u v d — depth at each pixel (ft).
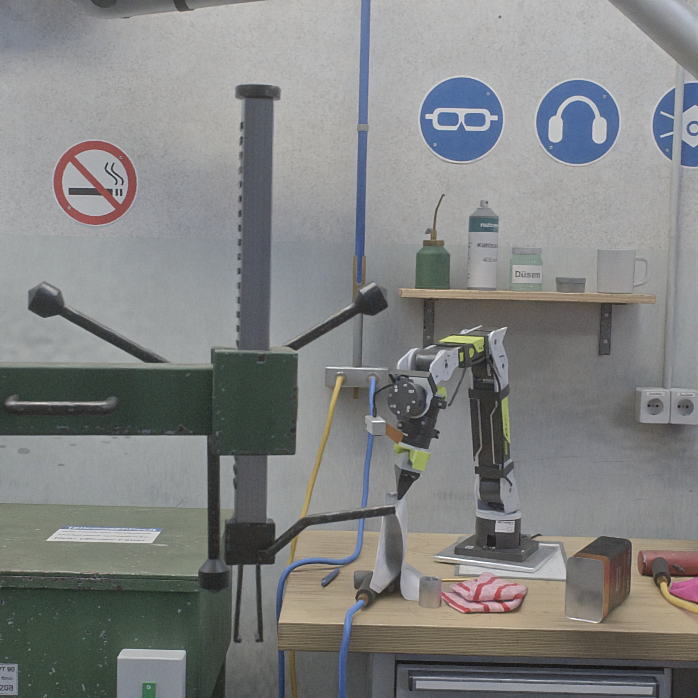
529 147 8.619
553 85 8.587
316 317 8.718
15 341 8.750
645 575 7.590
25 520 7.846
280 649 6.414
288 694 8.915
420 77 8.592
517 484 8.790
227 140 8.635
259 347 3.340
